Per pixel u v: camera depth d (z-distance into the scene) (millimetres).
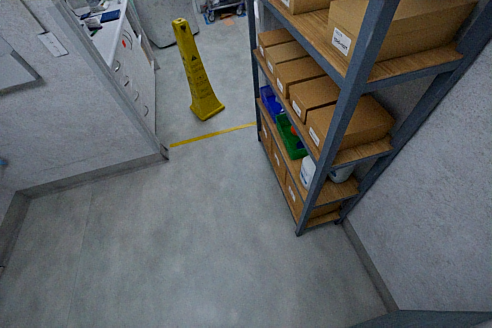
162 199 1771
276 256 1419
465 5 437
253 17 1157
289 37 1146
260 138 1889
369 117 748
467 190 602
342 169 1014
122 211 1746
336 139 617
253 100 2383
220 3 3681
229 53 3052
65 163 1727
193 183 1830
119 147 1741
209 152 2012
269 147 1722
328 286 1287
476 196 583
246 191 1728
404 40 471
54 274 1507
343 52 520
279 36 1164
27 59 1103
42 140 1505
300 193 1120
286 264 1384
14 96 1227
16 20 971
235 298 1305
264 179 1775
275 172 1649
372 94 872
